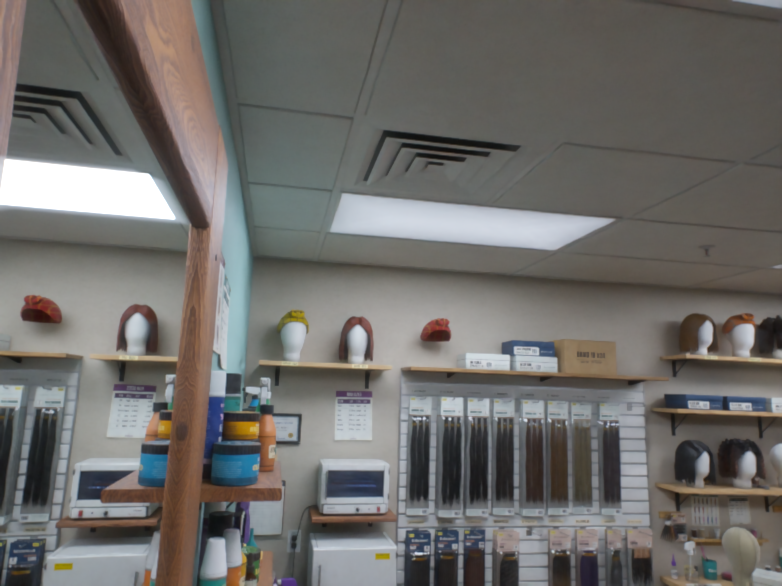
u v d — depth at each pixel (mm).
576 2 1120
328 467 3014
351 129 1695
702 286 3805
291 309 3376
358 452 3323
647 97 1460
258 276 3369
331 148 1818
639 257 3085
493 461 3402
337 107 1555
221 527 1304
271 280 3380
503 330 3612
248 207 2458
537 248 2966
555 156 1827
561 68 1342
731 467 3536
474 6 1138
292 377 3316
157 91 550
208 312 1028
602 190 2112
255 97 1518
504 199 2238
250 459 1209
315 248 3113
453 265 3413
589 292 3768
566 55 1291
